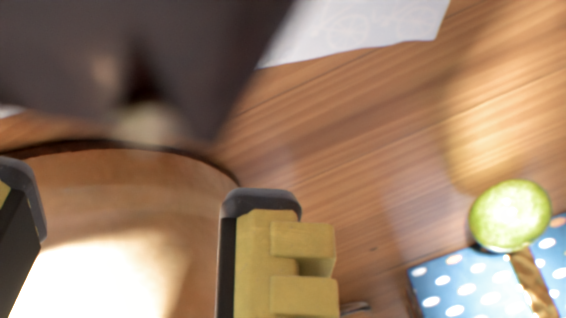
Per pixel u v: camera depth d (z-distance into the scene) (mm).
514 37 330
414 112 376
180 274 316
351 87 343
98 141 333
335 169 416
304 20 268
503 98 381
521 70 359
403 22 277
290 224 118
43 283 301
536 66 358
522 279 564
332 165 411
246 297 112
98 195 319
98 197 319
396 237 535
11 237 127
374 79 340
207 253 332
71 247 308
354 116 367
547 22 324
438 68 342
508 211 457
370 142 396
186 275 318
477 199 481
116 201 321
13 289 134
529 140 436
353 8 267
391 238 534
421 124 389
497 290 569
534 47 341
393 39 285
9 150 330
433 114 382
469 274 582
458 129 403
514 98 384
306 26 271
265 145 375
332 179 426
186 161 351
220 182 365
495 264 577
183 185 340
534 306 554
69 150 327
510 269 571
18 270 134
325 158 401
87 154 327
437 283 590
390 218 499
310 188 431
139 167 332
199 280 320
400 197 471
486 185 485
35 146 332
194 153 368
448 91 364
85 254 307
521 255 571
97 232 313
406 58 330
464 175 462
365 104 359
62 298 298
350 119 369
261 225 119
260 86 327
